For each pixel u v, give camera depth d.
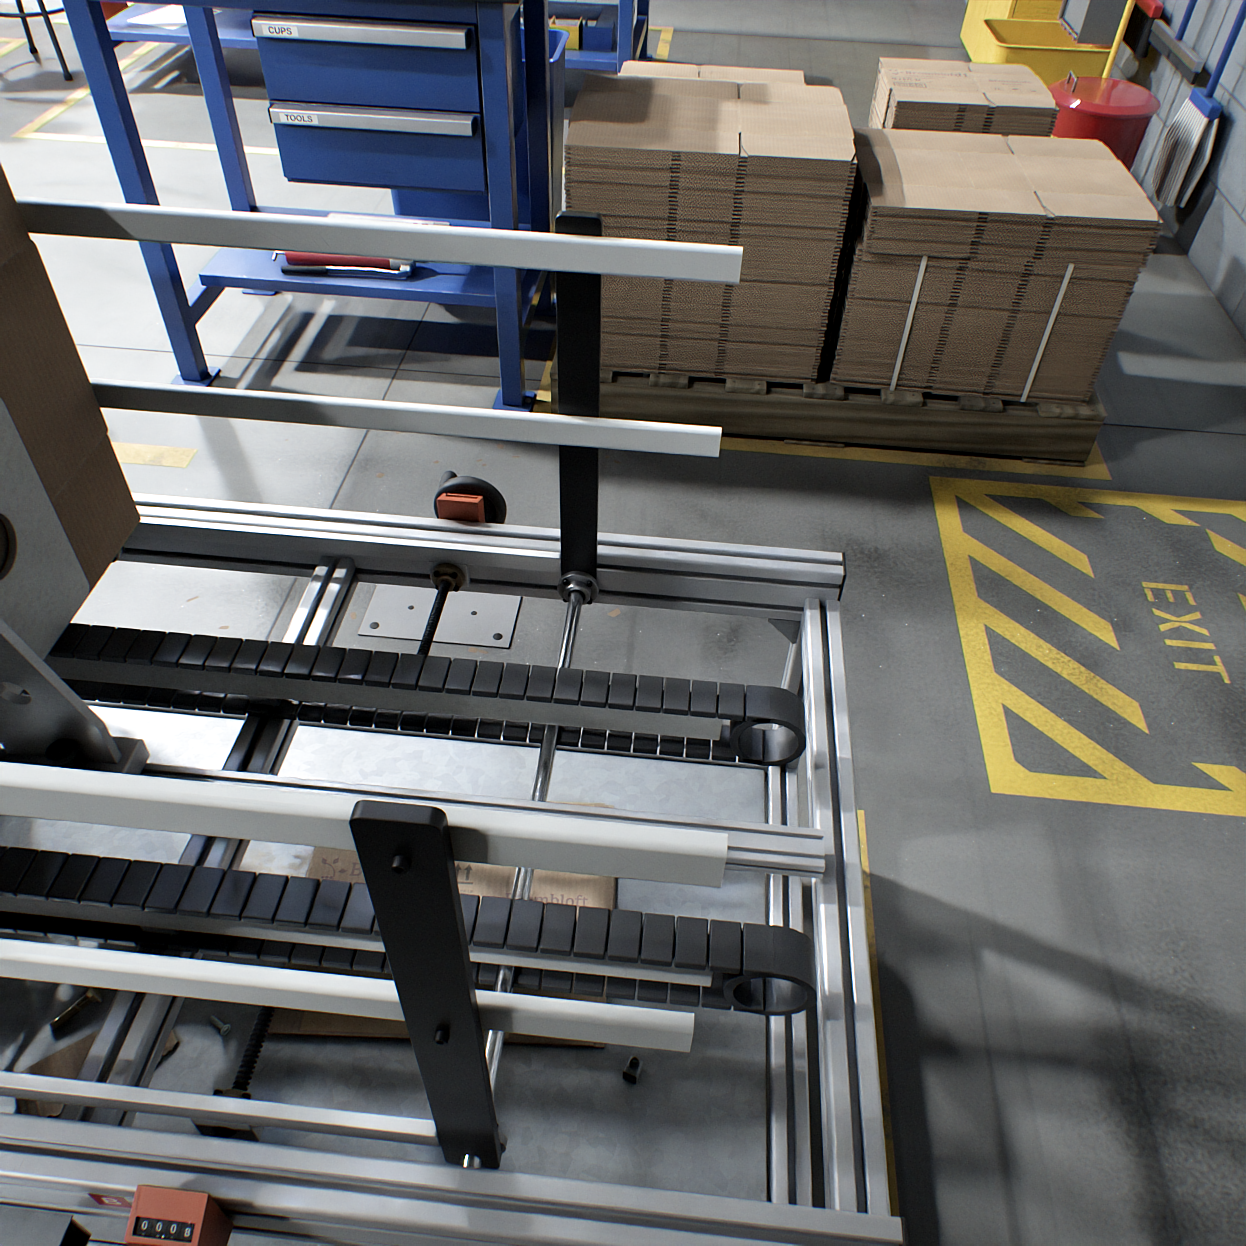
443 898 0.459
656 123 2.005
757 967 0.759
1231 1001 1.392
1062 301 2.042
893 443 2.281
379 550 1.136
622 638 1.856
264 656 0.969
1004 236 1.965
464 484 1.203
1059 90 2.901
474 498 1.192
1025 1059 1.328
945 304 2.076
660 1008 1.145
